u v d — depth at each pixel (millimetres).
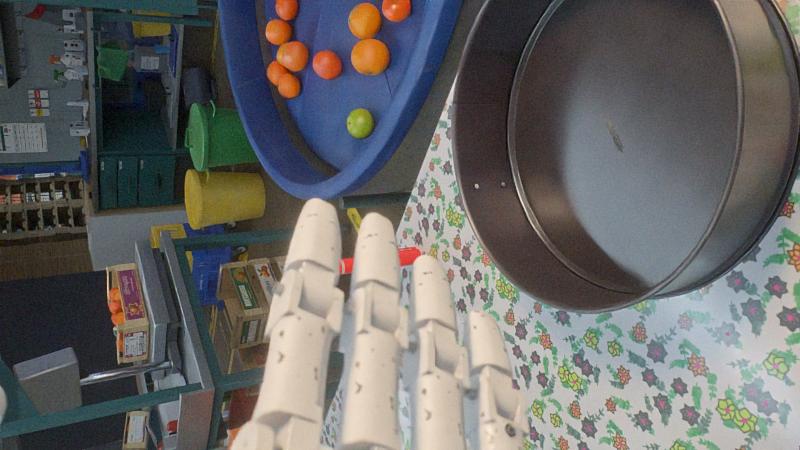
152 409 2961
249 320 2357
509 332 607
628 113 461
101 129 4640
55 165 5332
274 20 1309
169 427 2233
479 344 175
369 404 134
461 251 667
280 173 1191
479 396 162
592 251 504
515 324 598
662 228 444
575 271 516
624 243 475
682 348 438
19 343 3970
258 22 1516
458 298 680
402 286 787
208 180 3496
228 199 3567
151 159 4990
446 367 160
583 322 520
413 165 925
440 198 693
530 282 490
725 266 396
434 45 711
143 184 5119
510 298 602
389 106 789
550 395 564
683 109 420
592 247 503
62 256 6046
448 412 147
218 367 1958
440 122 679
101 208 5092
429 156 705
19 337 4001
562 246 533
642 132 451
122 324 2028
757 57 334
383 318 155
